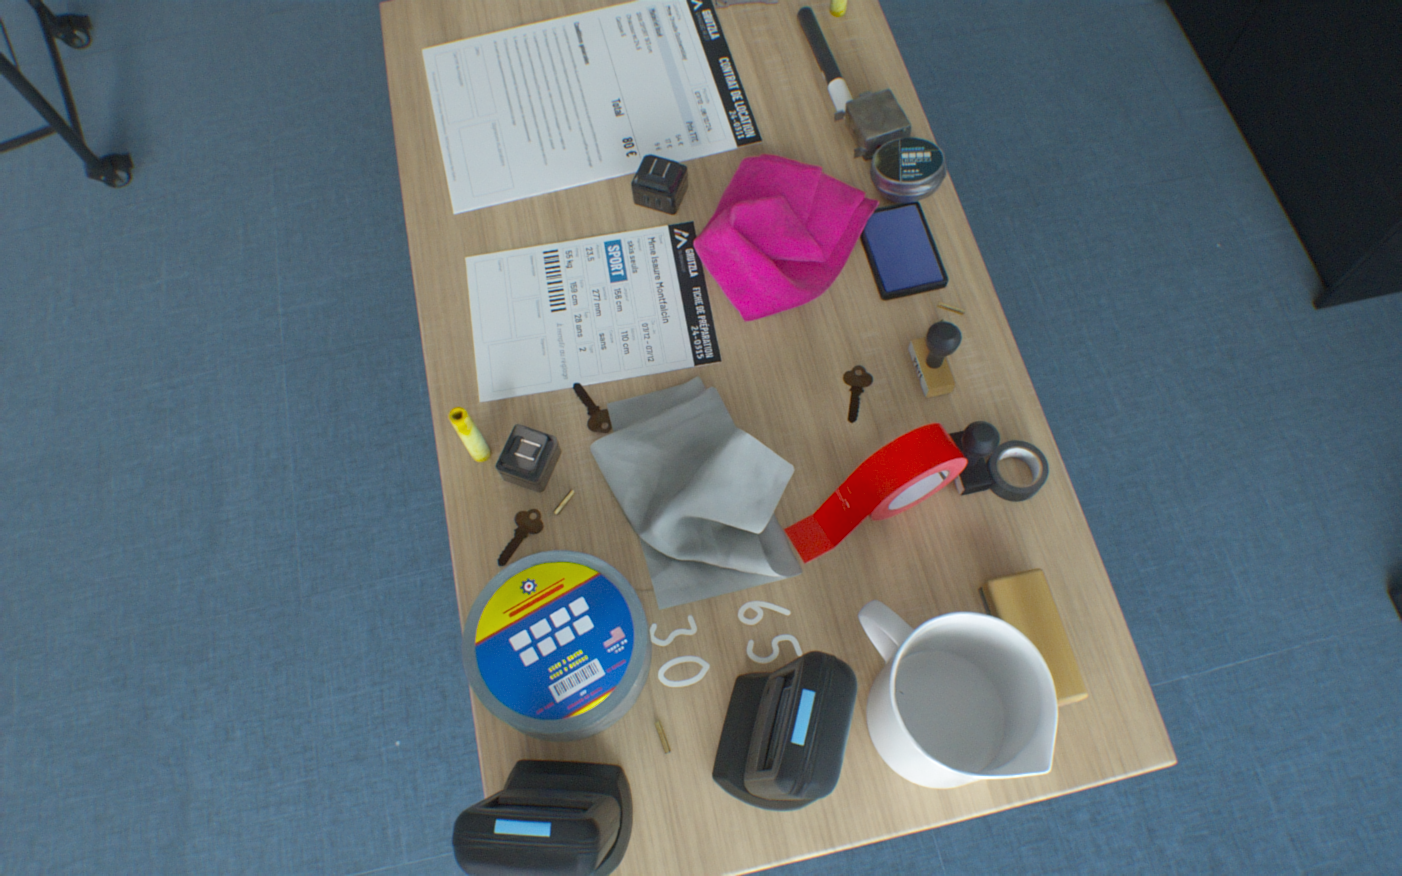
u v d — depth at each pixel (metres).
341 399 1.966
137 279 2.089
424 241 0.905
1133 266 2.031
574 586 0.729
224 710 1.741
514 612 0.723
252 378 1.990
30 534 1.877
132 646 1.789
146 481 1.912
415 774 1.693
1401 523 1.809
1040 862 1.613
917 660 0.743
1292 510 1.825
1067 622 0.758
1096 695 0.737
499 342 0.862
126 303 2.067
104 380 1.999
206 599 1.819
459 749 1.707
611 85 0.966
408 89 0.973
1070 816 1.638
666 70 0.971
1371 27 1.662
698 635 0.762
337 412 1.956
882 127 0.897
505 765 0.730
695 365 0.849
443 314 0.876
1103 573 0.772
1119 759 0.719
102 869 1.643
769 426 0.826
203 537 1.865
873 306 0.867
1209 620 1.754
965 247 0.887
